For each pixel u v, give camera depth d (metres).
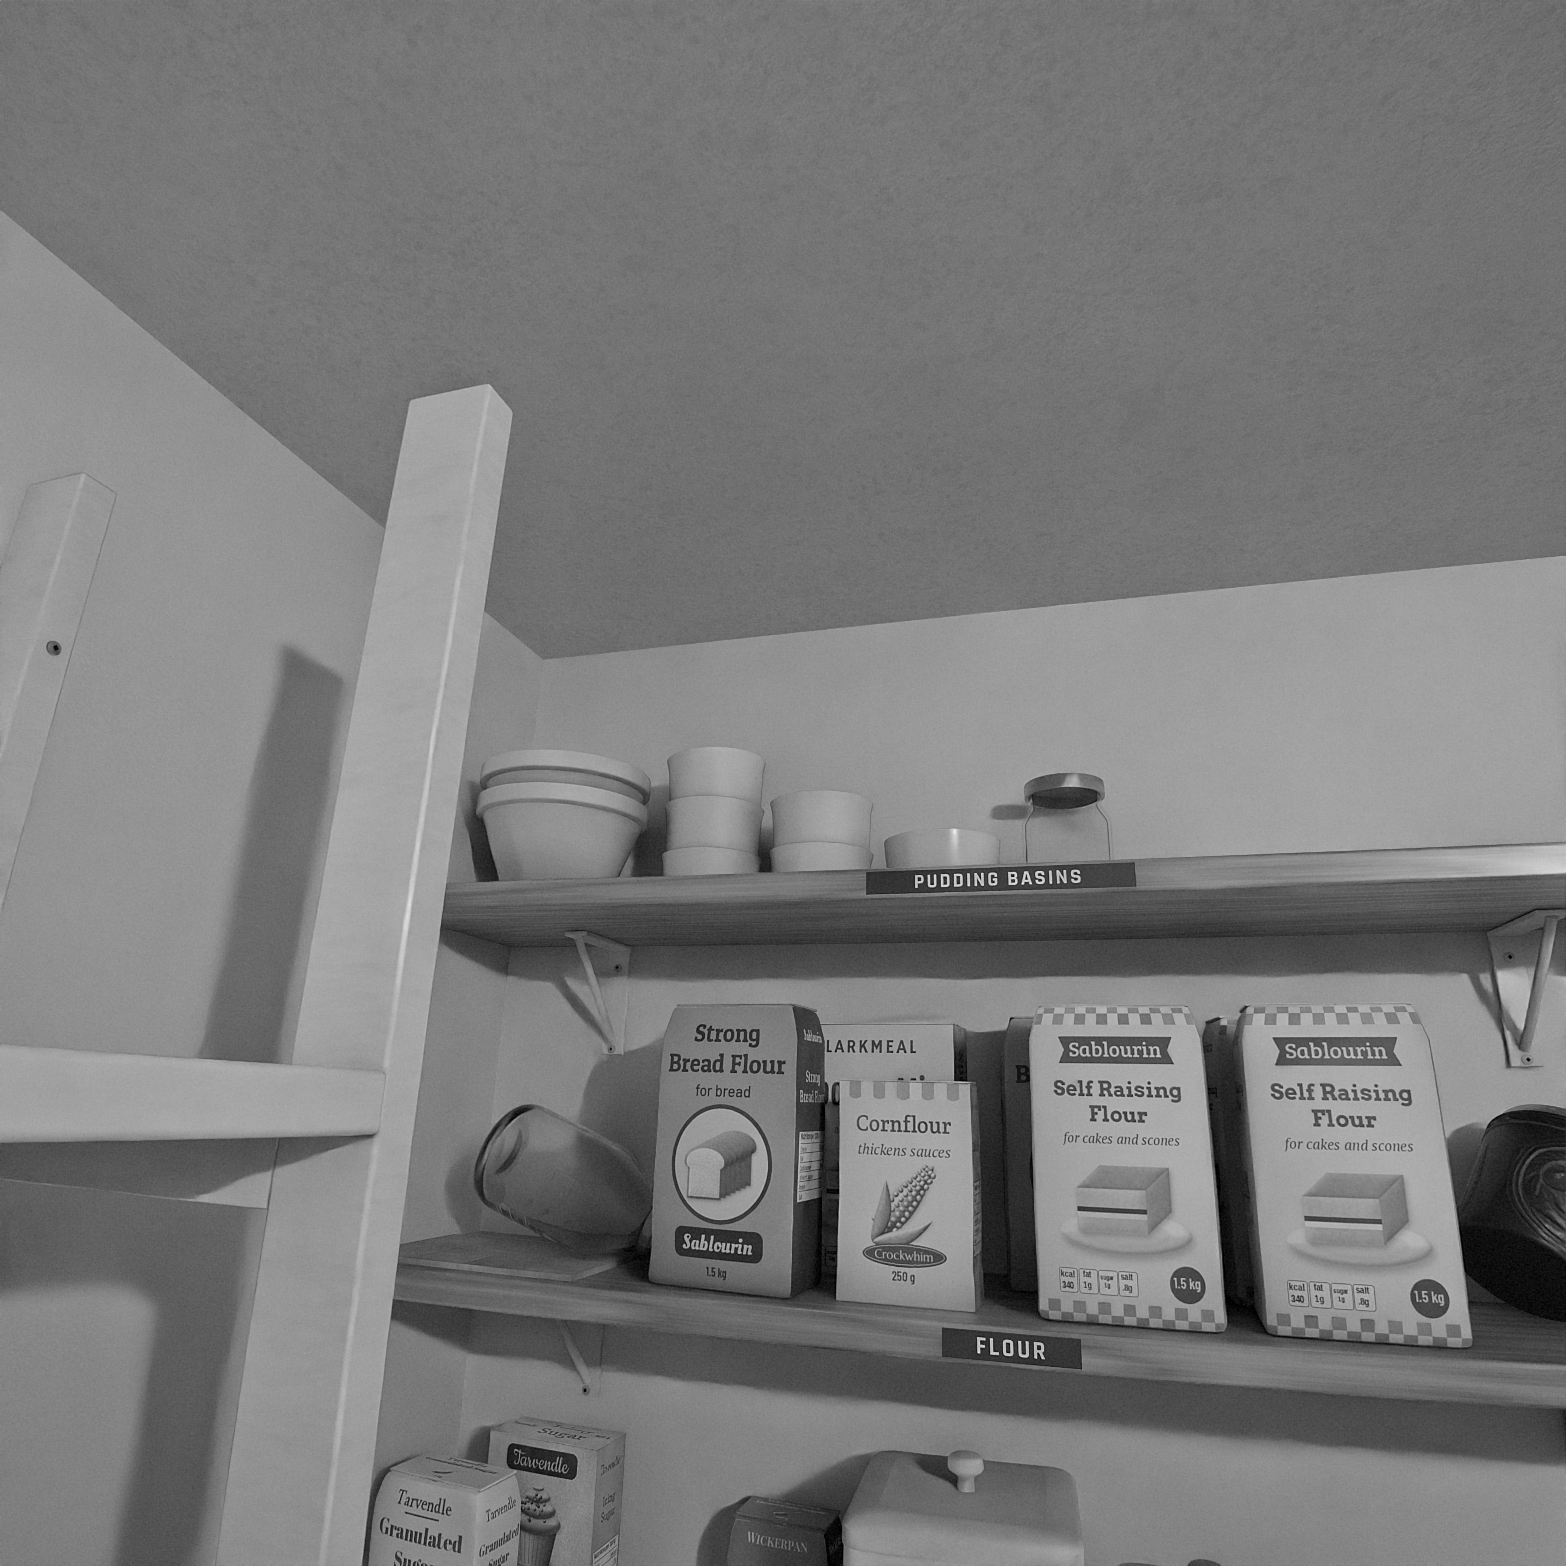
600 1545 0.732
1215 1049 0.689
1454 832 0.758
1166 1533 0.673
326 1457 0.312
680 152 0.482
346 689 0.767
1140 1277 0.575
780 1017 0.690
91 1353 0.530
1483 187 0.478
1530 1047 0.690
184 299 0.580
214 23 0.422
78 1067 0.237
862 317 0.583
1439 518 0.755
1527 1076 0.695
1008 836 0.860
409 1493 0.688
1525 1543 0.614
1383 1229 0.546
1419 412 0.640
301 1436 0.316
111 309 0.582
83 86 0.450
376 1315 0.335
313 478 0.744
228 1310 0.620
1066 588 0.882
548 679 1.055
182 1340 0.586
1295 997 0.756
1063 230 0.518
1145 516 0.770
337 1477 0.311
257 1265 0.646
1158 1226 0.580
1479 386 0.614
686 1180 0.674
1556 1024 0.699
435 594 0.412
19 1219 0.499
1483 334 0.572
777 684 0.973
